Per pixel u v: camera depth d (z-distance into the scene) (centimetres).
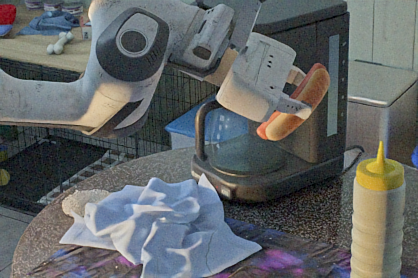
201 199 174.7
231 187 171.7
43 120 135.8
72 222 169.2
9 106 132.0
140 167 187.2
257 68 136.3
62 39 373.5
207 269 153.9
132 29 130.2
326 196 174.8
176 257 155.2
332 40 168.7
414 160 331.1
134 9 132.5
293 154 180.0
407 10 347.1
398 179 135.3
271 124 136.6
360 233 139.1
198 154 171.2
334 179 180.5
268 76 135.0
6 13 394.9
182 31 134.5
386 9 351.0
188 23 134.7
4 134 455.2
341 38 170.0
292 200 173.9
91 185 181.2
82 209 171.1
